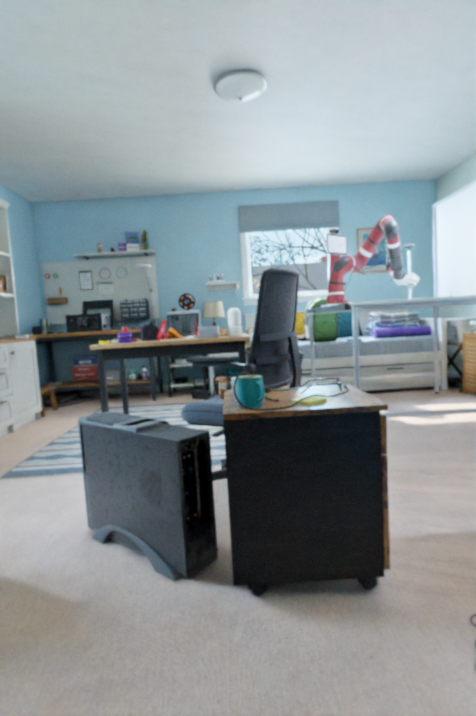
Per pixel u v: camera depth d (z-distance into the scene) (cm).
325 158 455.2
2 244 421.1
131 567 157.4
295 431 128.1
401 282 378.2
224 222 552.3
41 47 249.9
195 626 124.7
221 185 525.3
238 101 308.5
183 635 121.4
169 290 559.4
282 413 127.2
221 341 263.7
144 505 157.6
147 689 103.9
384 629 119.0
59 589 146.4
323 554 131.5
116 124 351.1
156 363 567.6
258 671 107.3
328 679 103.7
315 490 129.7
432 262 558.3
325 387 163.6
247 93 297.3
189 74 286.5
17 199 510.0
